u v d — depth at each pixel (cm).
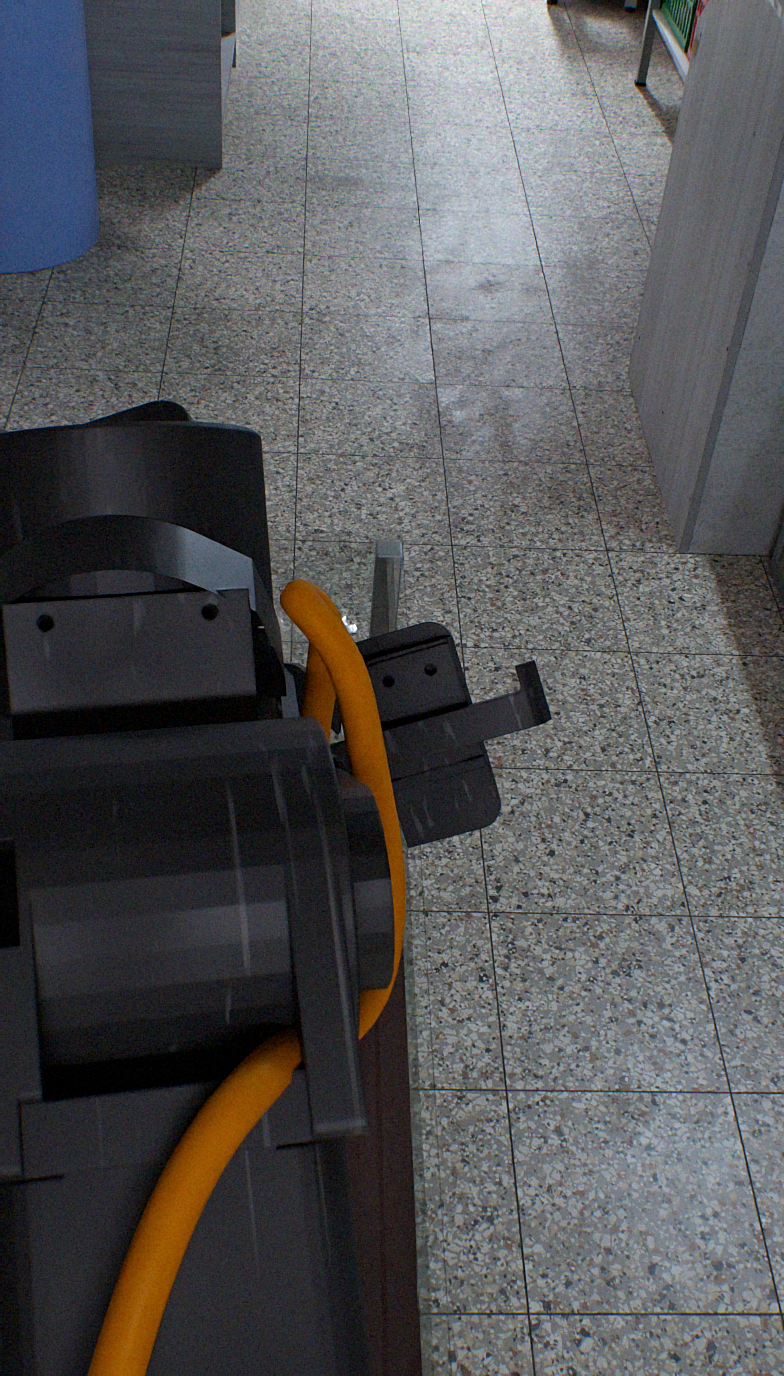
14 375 316.9
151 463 27.9
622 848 226.3
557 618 267.0
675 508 287.4
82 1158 20.3
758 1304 173.9
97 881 21.3
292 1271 20.7
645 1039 200.6
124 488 27.8
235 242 370.3
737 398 261.1
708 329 267.6
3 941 27.0
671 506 290.5
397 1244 176.6
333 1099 20.9
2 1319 20.3
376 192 397.7
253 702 27.7
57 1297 20.1
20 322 333.9
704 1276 176.0
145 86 387.1
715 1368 168.0
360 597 267.9
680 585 276.6
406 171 409.2
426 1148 186.3
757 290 246.8
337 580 271.2
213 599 27.4
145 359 325.3
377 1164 184.2
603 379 331.4
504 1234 178.4
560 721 246.7
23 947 20.9
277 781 22.5
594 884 220.6
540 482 299.2
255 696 27.7
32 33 317.4
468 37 493.5
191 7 373.9
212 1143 19.6
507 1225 179.3
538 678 39.7
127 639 27.2
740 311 249.4
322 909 21.7
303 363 328.3
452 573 274.9
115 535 27.0
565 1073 195.8
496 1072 195.2
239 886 21.7
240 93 444.0
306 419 311.3
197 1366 20.1
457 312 350.4
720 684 256.3
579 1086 194.5
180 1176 19.5
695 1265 177.0
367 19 500.5
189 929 21.5
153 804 22.0
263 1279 20.6
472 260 371.2
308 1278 20.7
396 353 334.2
